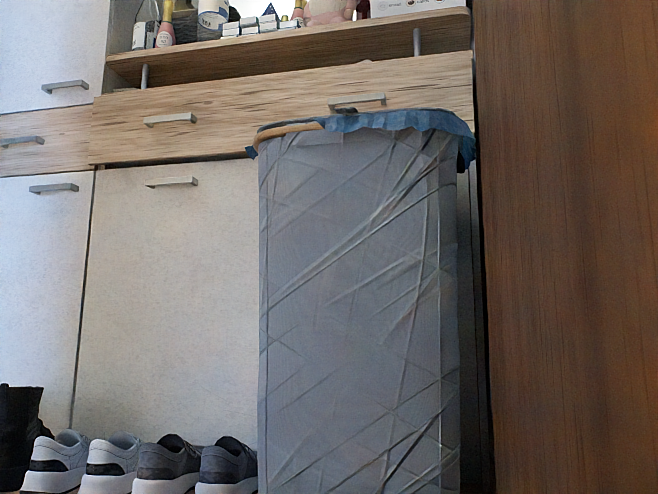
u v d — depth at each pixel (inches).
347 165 37.94
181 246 53.37
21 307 56.61
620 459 7.00
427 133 36.90
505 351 21.79
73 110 59.86
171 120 53.08
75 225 56.90
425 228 35.95
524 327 15.82
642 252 5.94
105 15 61.31
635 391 6.33
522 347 16.43
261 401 37.33
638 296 6.11
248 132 52.16
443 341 34.82
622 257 6.63
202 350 50.75
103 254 55.39
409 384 34.35
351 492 34.22
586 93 8.03
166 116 53.27
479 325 45.17
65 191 58.05
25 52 63.21
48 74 61.72
